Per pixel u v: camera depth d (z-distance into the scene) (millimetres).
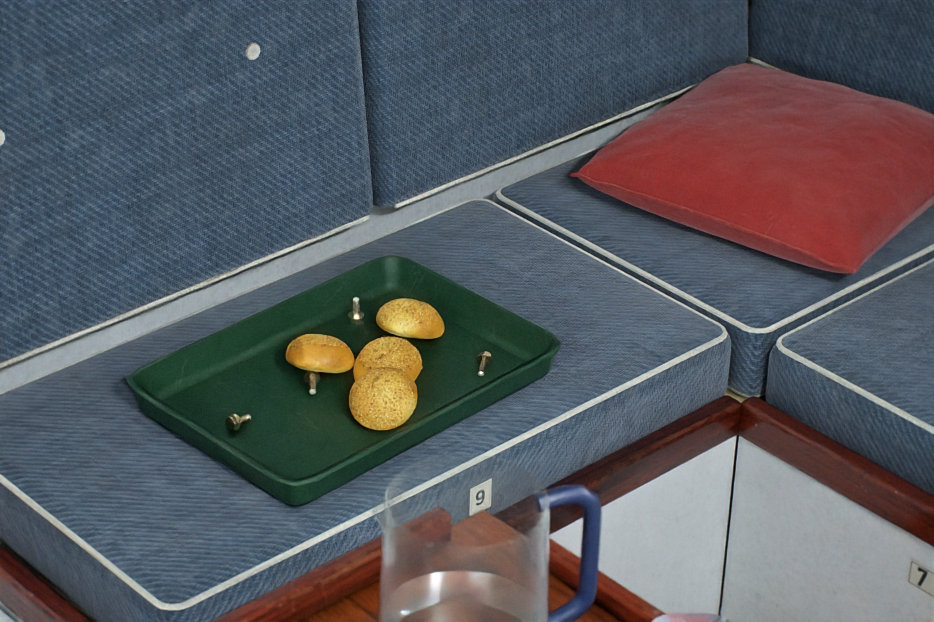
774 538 2719
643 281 2781
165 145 2594
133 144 2565
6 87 2435
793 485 2663
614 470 2560
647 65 3082
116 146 2550
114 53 2513
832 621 2692
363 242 2938
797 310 2712
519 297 2718
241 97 2646
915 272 2794
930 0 2993
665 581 2730
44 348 2568
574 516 2541
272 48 2655
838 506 2619
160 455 2432
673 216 2826
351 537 2351
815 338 2658
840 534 2632
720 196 2775
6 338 2528
